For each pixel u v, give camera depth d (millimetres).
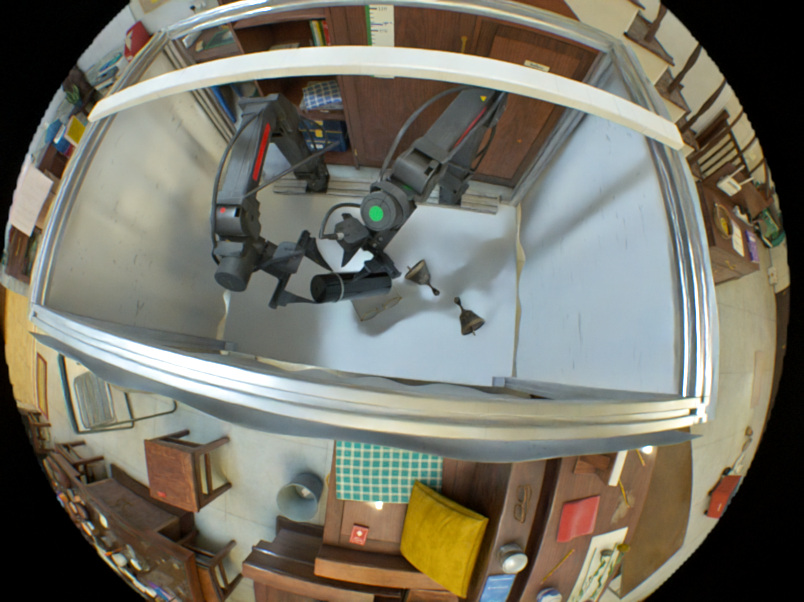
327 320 870
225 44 1234
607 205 460
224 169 782
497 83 262
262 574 920
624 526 703
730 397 1499
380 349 854
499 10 335
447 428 206
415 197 504
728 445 1398
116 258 443
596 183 508
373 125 1437
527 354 771
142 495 1341
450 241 918
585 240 538
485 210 917
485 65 259
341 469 1138
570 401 227
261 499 1450
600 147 473
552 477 815
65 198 265
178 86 269
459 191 809
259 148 471
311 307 878
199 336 762
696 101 1251
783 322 1360
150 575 808
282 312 875
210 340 748
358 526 1075
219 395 210
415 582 926
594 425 205
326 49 266
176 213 598
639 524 986
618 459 630
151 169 496
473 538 806
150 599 810
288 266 487
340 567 943
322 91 1374
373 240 555
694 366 215
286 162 1885
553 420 212
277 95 463
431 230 926
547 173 739
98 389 1177
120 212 432
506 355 848
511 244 917
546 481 842
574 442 236
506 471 827
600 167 487
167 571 839
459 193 831
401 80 1122
